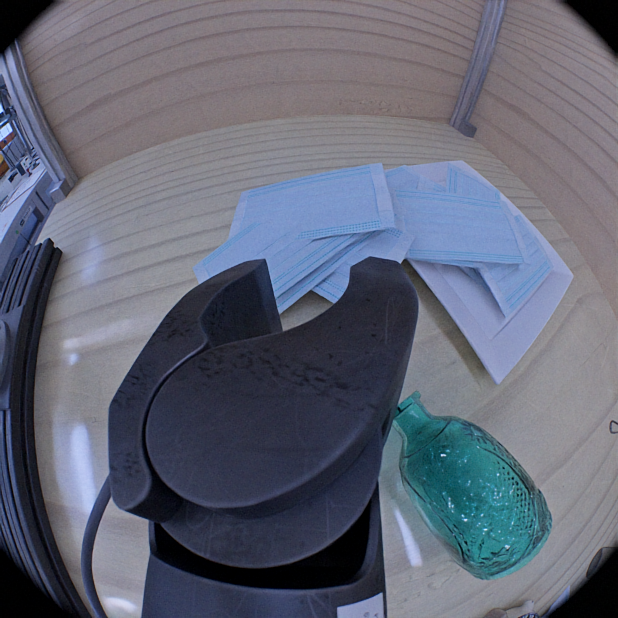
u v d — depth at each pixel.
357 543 0.057
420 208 0.242
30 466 0.108
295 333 0.064
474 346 0.192
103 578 0.073
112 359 0.197
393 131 0.456
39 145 0.234
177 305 0.084
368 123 0.469
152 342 0.067
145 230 0.282
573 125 0.217
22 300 0.178
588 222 0.278
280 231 0.238
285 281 0.216
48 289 0.226
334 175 0.251
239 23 0.248
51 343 0.196
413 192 0.254
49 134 0.242
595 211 0.251
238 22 0.245
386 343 0.057
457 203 0.245
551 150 0.305
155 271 0.249
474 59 0.335
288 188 0.264
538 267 0.240
